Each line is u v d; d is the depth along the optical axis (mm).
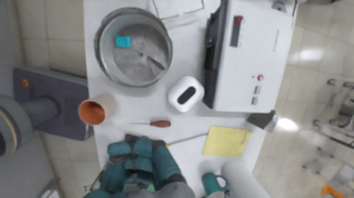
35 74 709
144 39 335
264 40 284
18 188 855
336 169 2048
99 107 373
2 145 407
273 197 1926
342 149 1877
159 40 340
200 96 345
